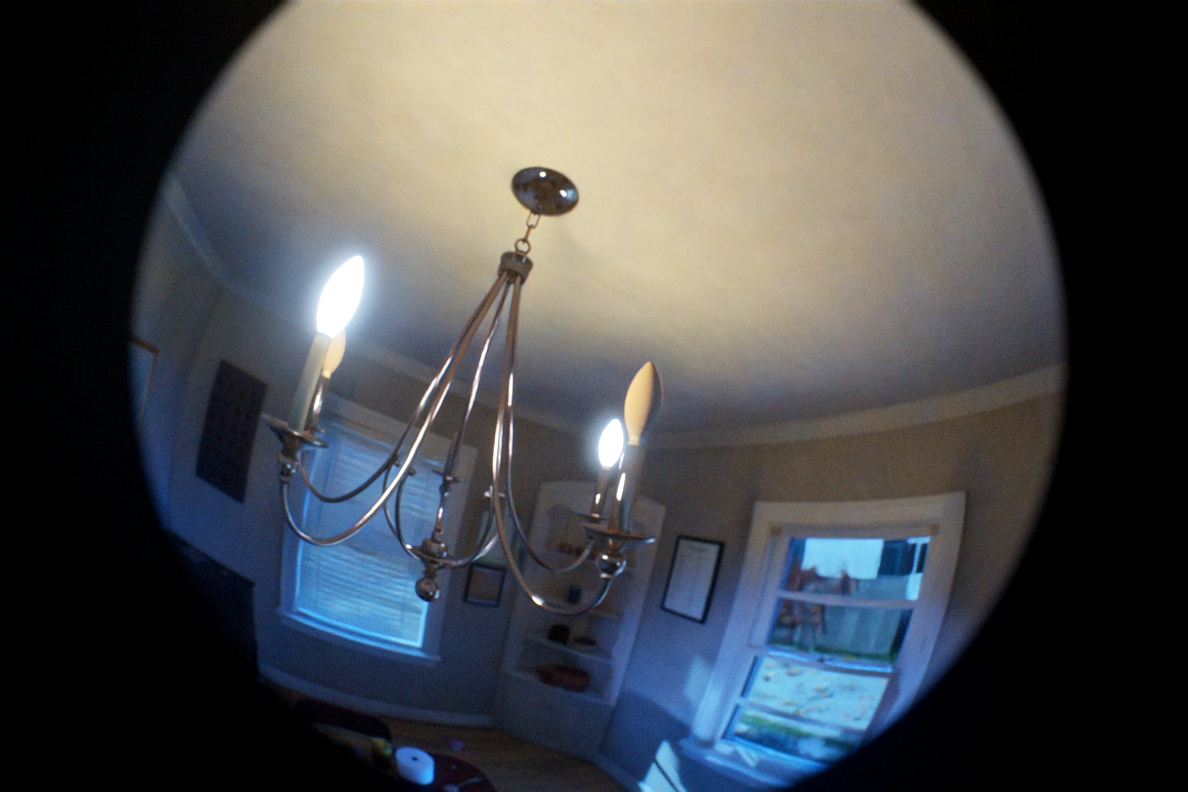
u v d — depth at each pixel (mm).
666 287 874
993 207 331
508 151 579
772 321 894
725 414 1693
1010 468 658
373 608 1604
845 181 462
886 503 1090
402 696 1444
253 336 1533
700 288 845
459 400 2208
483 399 2271
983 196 330
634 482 346
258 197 739
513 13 332
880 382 1040
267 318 1603
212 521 1114
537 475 2377
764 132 440
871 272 622
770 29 289
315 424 485
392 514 1860
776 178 510
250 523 1292
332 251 1004
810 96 357
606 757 1387
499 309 598
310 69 375
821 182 484
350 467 1788
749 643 1349
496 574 2056
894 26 200
